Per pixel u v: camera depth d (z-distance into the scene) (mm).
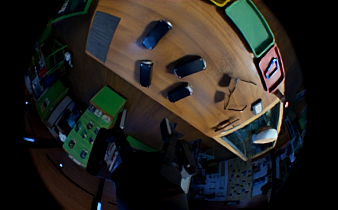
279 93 152
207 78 279
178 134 2324
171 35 211
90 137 1103
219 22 141
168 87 345
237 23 115
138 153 91
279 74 123
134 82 364
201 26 170
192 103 370
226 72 241
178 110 417
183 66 245
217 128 427
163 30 182
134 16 175
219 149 2564
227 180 2499
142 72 289
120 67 324
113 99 1592
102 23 183
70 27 605
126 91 1692
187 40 212
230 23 128
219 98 317
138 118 2251
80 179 1226
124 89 1667
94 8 488
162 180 76
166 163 88
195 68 239
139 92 1633
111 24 191
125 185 57
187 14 153
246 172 1931
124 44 252
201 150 2826
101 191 1298
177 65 272
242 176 1970
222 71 244
